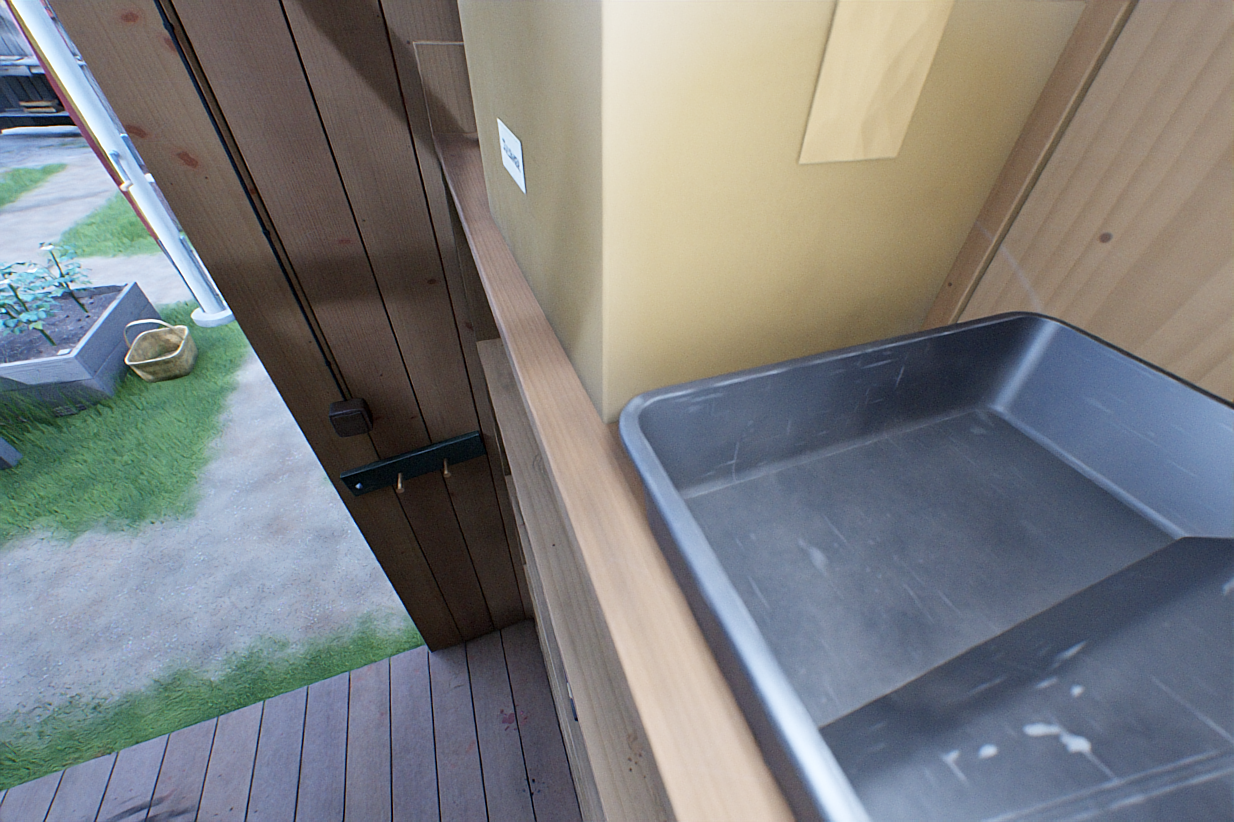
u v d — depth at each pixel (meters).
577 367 0.244
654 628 0.152
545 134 0.198
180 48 0.559
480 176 0.511
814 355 0.184
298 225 0.718
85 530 1.961
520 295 0.314
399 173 0.725
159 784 1.358
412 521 1.204
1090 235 0.214
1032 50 0.183
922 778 0.107
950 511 0.190
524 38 0.195
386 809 1.339
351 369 0.892
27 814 1.297
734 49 0.141
